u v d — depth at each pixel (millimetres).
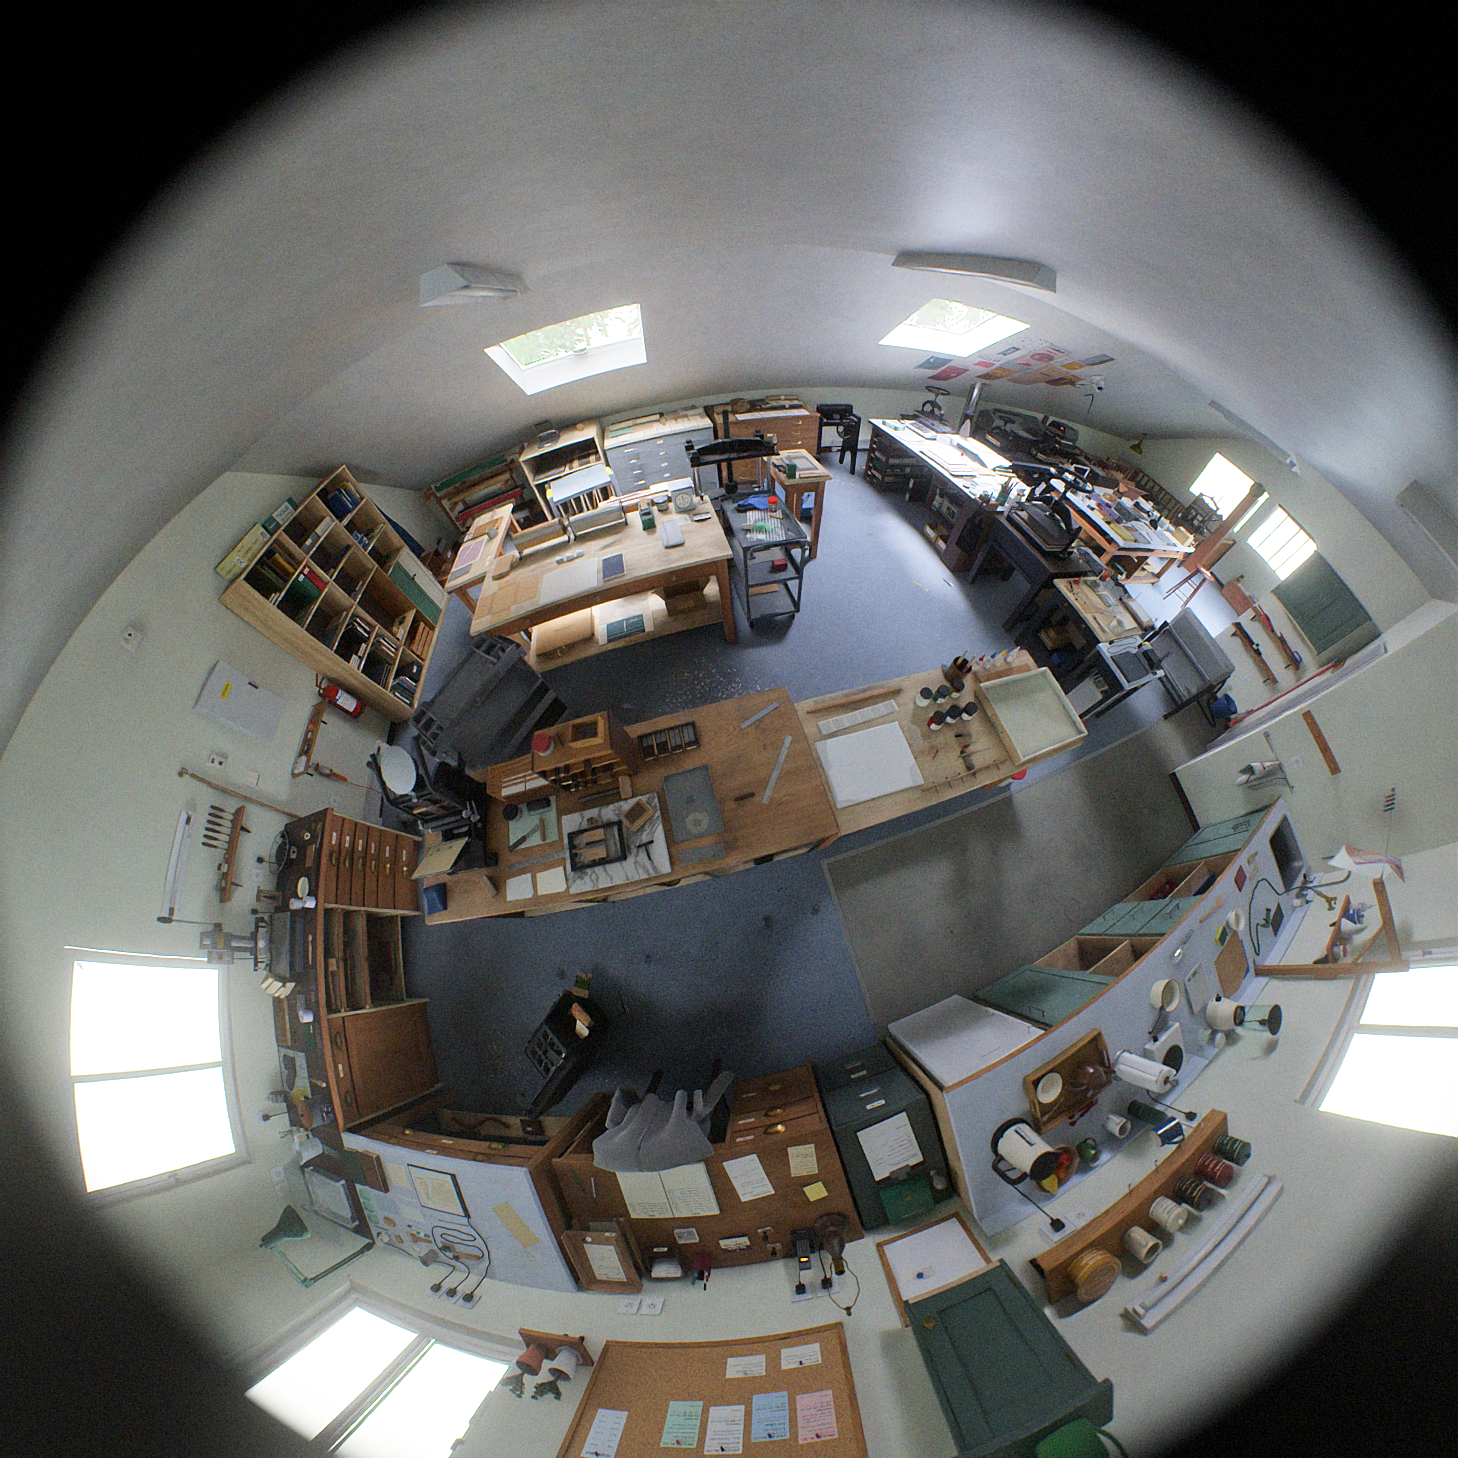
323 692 1796
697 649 2809
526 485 3685
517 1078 1535
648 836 1303
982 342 2151
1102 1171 533
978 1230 566
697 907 2018
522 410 2428
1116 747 2318
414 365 1151
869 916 1957
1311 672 1272
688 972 1860
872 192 326
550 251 592
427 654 2932
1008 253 531
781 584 2912
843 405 3318
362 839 1637
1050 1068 822
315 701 1762
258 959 894
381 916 1795
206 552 744
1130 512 2482
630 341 2142
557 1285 488
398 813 2029
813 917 1972
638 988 1820
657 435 3064
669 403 3349
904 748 1463
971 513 2590
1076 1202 477
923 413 3458
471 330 1125
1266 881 952
